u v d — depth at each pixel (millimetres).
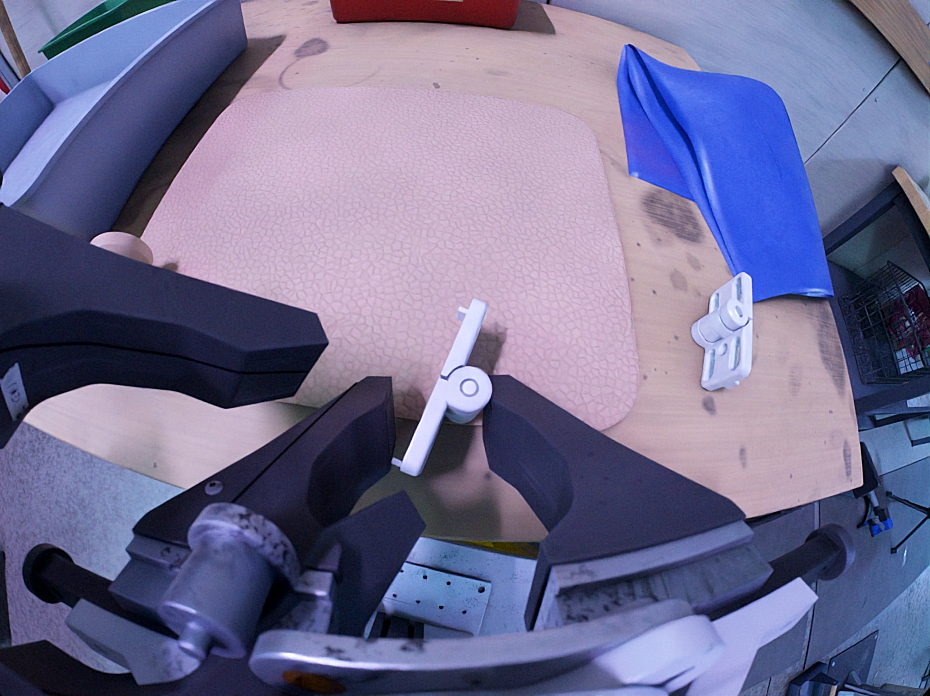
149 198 160
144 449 112
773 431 143
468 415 108
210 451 117
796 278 169
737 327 131
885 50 180
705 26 309
